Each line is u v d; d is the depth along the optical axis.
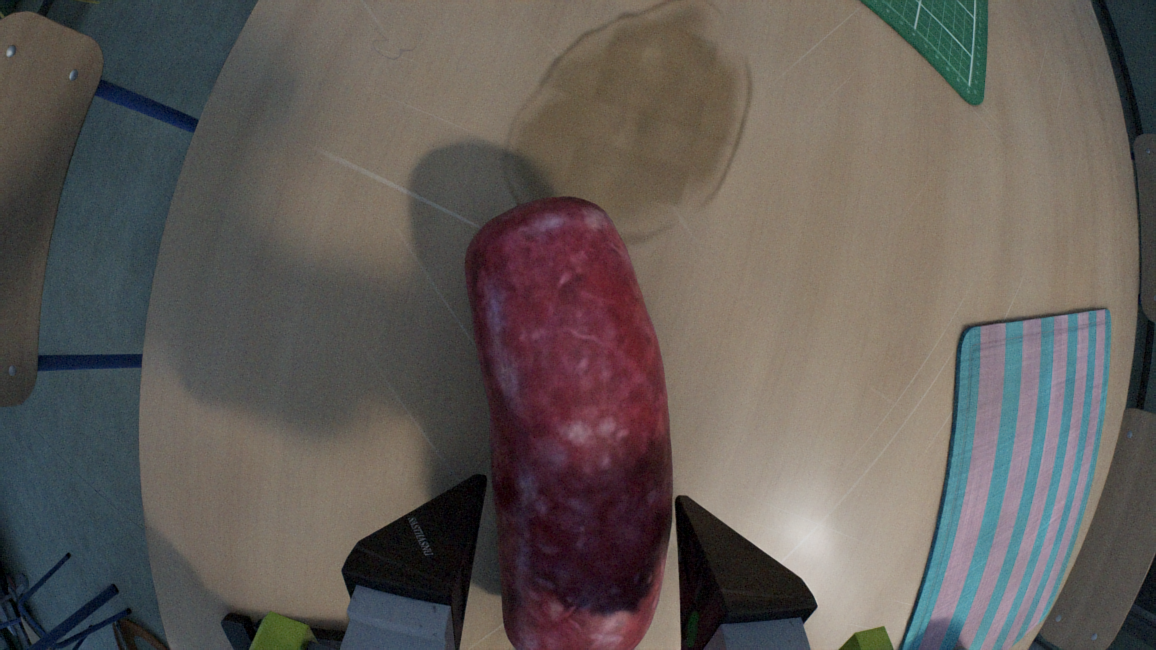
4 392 0.189
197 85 0.849
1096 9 1.011
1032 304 0.201
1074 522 0.221
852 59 0.184
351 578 0.093
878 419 0.196
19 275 0.198
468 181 0.179
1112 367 0.217
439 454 0.186
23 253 0.198
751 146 0.184
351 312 0.180
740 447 0.193
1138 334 1.135
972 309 0.197
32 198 0.193
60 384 0.862
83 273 0.852
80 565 0.898
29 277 0.213
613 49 0.178
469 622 0.192
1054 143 0.197
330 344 0.180
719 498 0.194
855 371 0.194
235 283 0.176
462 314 0.183
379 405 0.183
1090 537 0.307
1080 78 0.198
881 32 0.184
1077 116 0.199
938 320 0.196
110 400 0.885
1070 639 0.256
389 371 0.182
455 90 0.176
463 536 0.116
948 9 0.182
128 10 0.780
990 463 0.202
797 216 0.188
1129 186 0.211
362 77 0.173
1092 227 0.205
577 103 0.179
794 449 0.194
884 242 0.191
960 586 0.208
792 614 0.097
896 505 0.201
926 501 0.203
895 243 0.191
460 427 0.185
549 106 0.179
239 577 0.184
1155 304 0.282
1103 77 0.201
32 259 0.213
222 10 0.832
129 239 0.863
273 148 0.173
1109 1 0.899
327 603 0.187
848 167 0.188
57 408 0.865
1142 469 0.244
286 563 0.185
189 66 0.840
